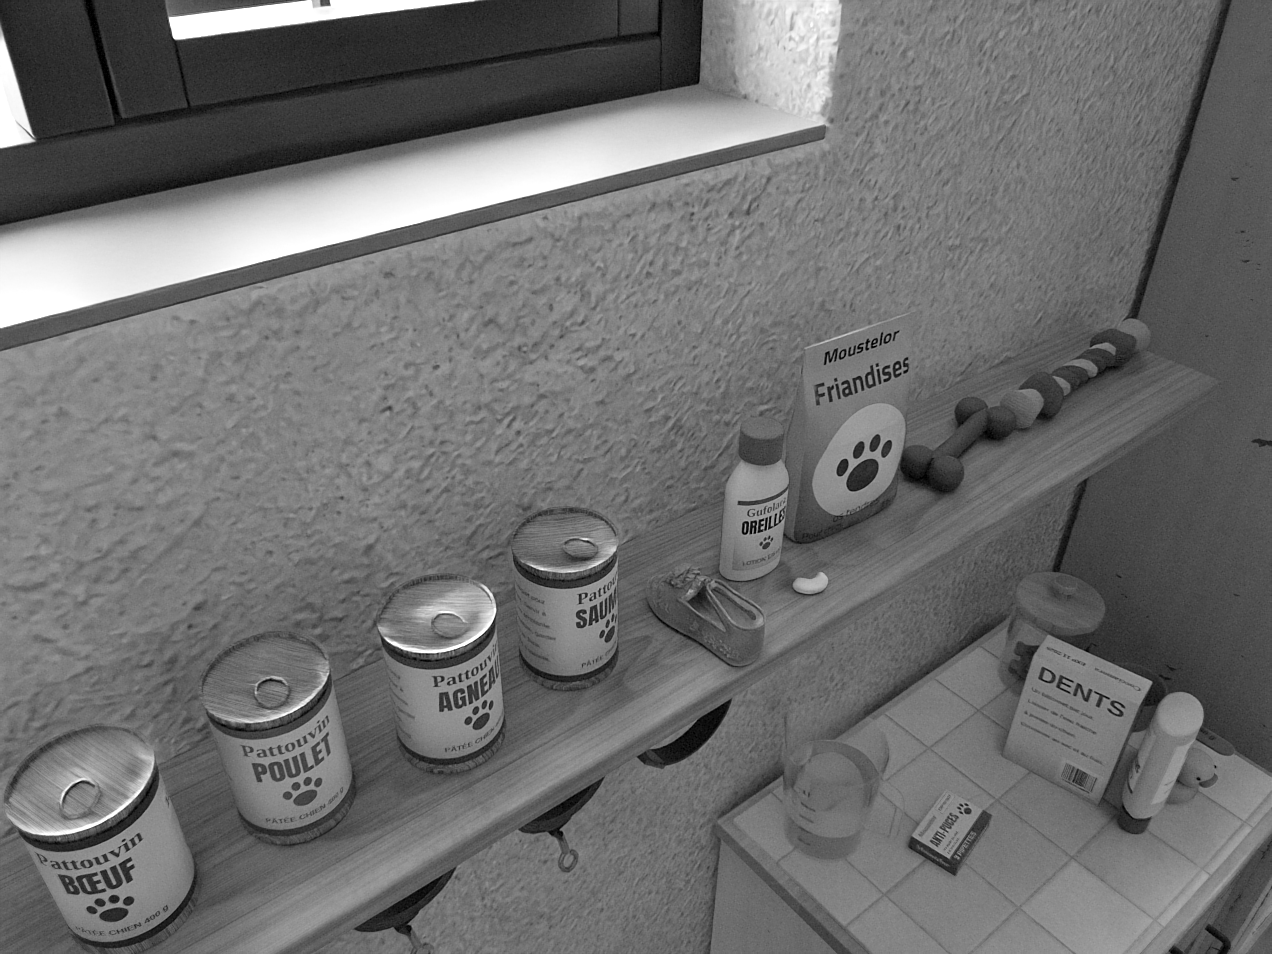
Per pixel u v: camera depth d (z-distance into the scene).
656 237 0.741
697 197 0.748
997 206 1.000
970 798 1.206
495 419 0.724
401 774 0.668
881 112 0.831
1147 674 1.307
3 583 0.556
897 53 0.811
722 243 0.785
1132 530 1.395
